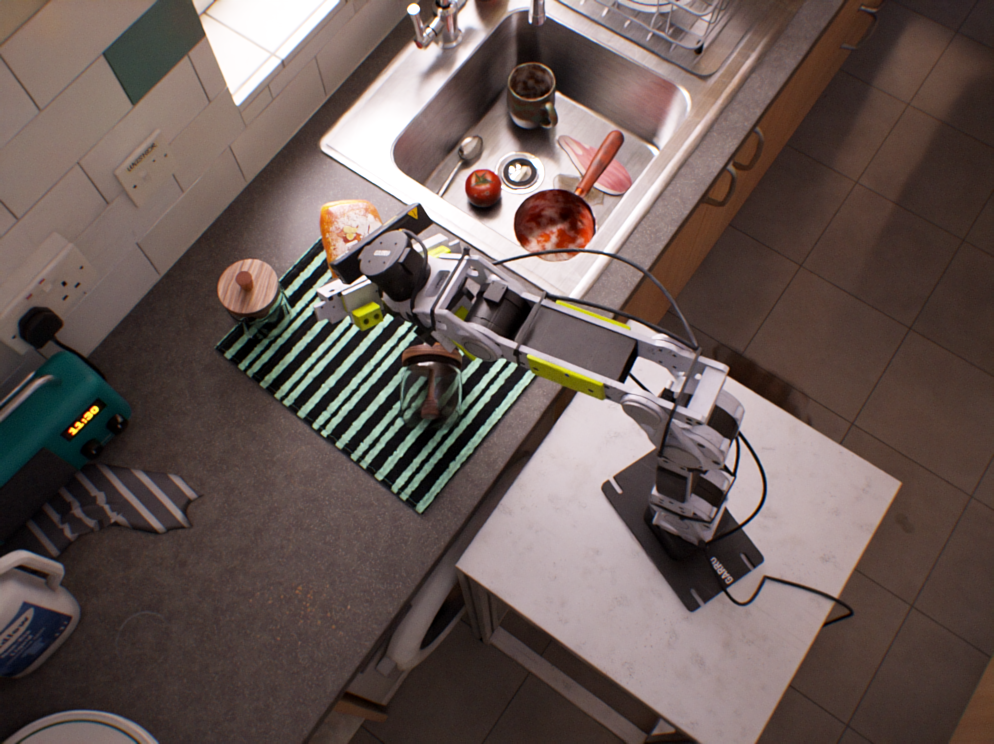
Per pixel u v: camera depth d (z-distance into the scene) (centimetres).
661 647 127.3
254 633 126.6
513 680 209.7
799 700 206.5
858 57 270.9
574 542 132.9
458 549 154.3
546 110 170.7
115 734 118.6
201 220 148.1
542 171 171.9
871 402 231.7
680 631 128.0
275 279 134.8
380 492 133.4
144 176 128.4
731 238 250.0
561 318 98.4
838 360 236.1
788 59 159.7
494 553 132.7
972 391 232.1
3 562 109.9
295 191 152.6
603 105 173.6
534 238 166.3
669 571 130.1
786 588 129.7
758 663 126.2
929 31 273.7
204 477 135.0
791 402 232.2
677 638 127.7
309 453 135.9
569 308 98.5
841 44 224.7
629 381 141.8
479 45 162.7
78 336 138.3
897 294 242.5
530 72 172.5
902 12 276.5
